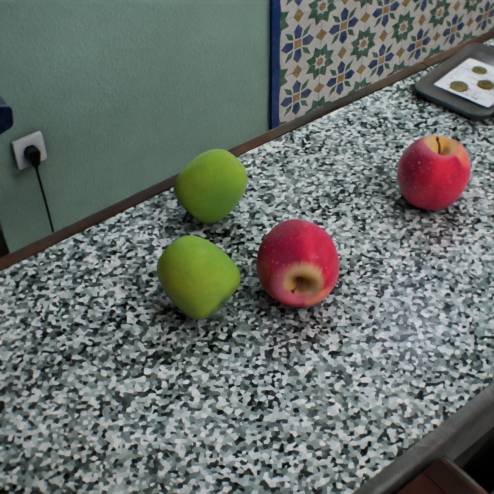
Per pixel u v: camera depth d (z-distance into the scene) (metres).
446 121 0.950
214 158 0.772
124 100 2.151
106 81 2.077
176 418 0.638
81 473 0.599
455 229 0.805
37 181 2.108
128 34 2.039
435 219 0.817
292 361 0.681
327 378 0.667
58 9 1.865
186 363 0.680
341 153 0.902
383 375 0.668
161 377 0.669
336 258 0.699
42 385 0.662
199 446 0.618
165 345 0.695
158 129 2.289
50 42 1.901
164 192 0.852
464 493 0.588
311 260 0.680
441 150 0.802
